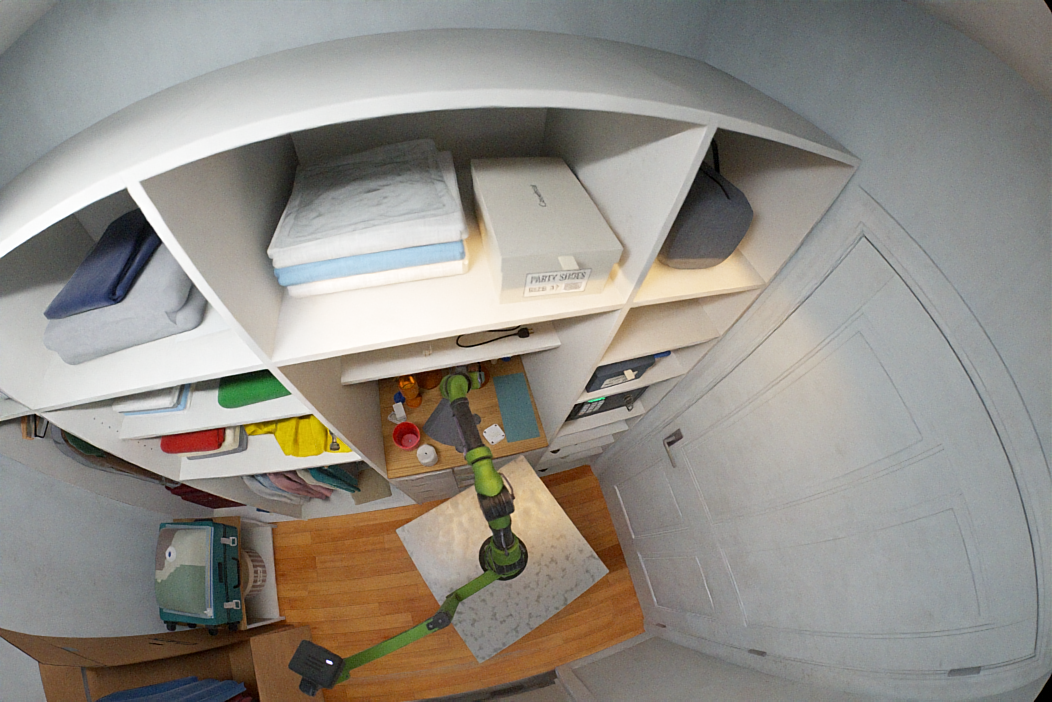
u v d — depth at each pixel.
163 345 0.507
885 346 0.471
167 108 0.317
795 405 0.724
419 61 0.348
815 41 0.415
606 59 0.447
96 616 0.585
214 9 0.372
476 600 0.985
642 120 0.464
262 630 1.241
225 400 0.725
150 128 0.267
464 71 0.317
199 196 0.330
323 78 0.310
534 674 1.451
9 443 0.452
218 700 0.712
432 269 0.615
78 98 0.327
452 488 1.728
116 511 0.944
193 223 0.320
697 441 1.159
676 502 1.318
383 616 1.578
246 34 0.447
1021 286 0.181
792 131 0.384
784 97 0.553
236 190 0.428
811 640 0.582
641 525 1.633
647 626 1.577
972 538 0.244
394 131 0.746
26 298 0.363
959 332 0.306
